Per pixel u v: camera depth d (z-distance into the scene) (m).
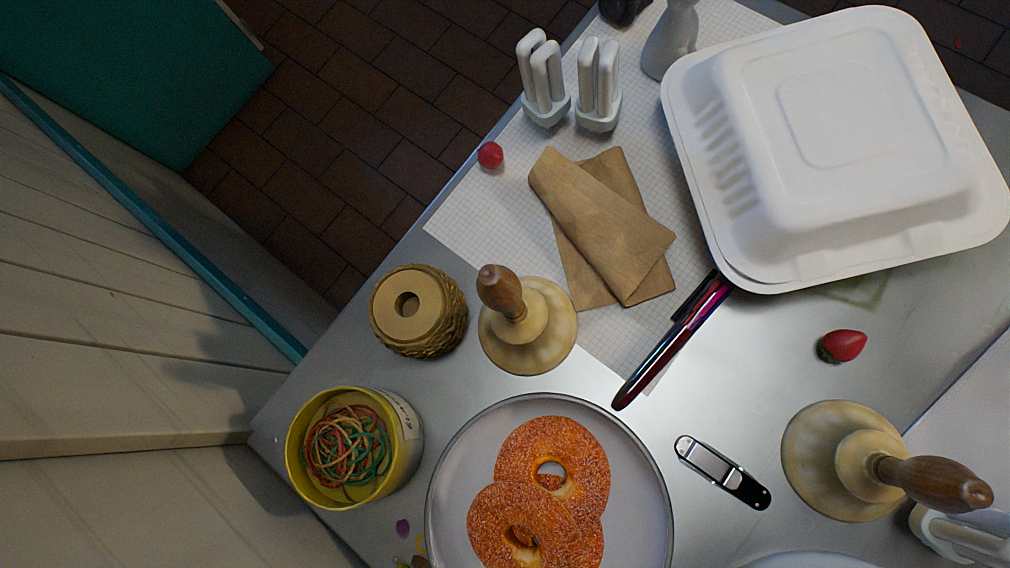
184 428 0.382
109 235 0.636
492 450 0.414
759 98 0.386
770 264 0.383
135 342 0.445
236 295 0.732
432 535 0.379
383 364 0.453
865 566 0.356
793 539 0.378
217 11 1.411
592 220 0.433
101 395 0.349
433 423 0.435
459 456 0.405
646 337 0.427
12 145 0.682
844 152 0.366
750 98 0.387
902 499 0.374
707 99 0.407
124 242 0.651
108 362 0.390
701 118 0.414
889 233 0.373
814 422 0.380
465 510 0.405
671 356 0.409
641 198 0.447
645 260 0.422
